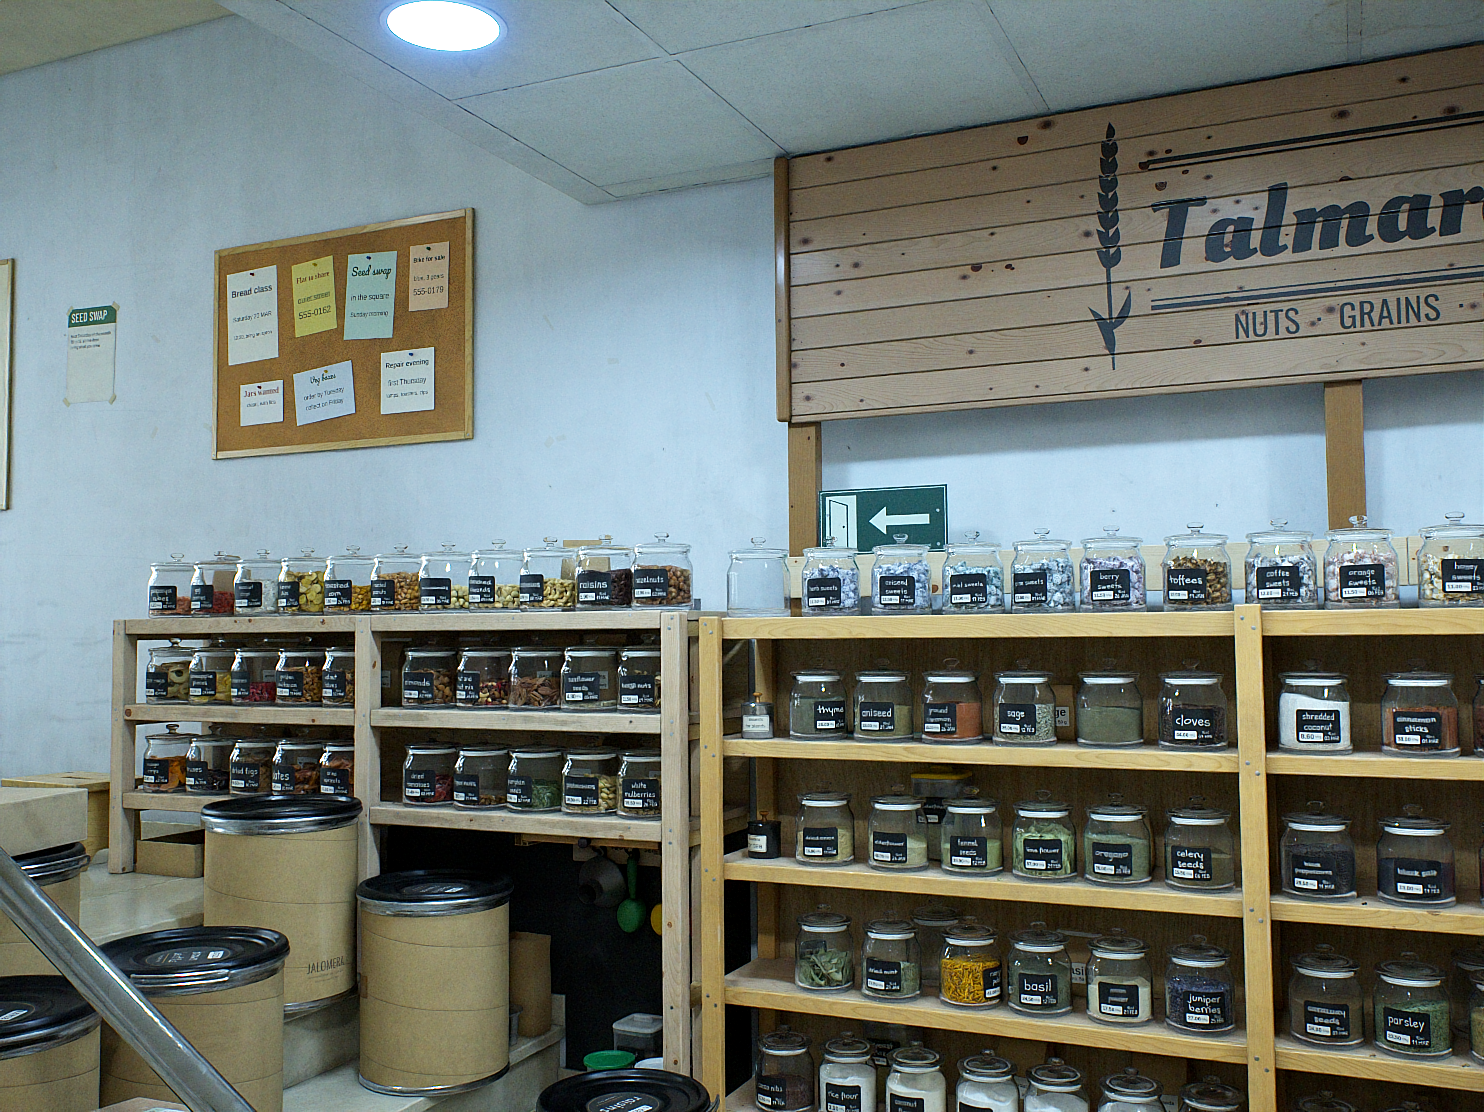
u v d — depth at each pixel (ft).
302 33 8.076
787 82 8.880
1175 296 8.970
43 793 7.960
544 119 9.479
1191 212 8.955
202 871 11.413
